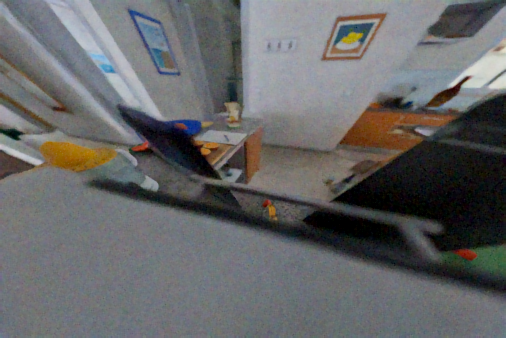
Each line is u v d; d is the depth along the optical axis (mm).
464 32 1308
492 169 100
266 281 56
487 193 104
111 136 2314
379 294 53
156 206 88
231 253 64
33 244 67
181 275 57
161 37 1303
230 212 88
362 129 1975
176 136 80
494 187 101
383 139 2017
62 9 2199
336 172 1805
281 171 1811
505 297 58
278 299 51
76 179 110
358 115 1664
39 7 1356
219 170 1093
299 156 2173
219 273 58
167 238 70
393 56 1188
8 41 1268
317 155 2209
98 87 1918
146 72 1284
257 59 1464
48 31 1439
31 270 58
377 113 1751
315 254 64
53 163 220
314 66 1386
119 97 2175
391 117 1747
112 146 2421
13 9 1049
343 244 72
